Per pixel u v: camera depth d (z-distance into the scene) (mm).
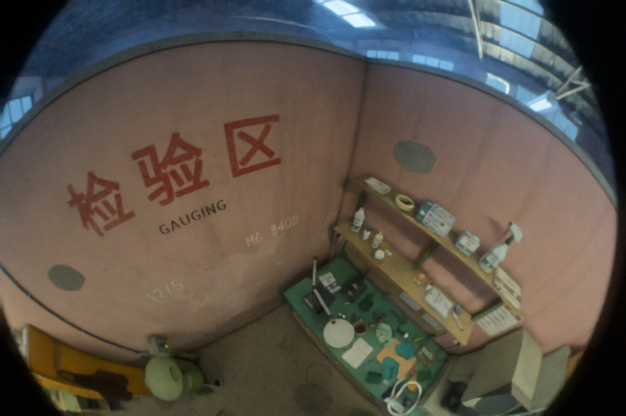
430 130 644
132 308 642
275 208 977
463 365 576
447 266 788
